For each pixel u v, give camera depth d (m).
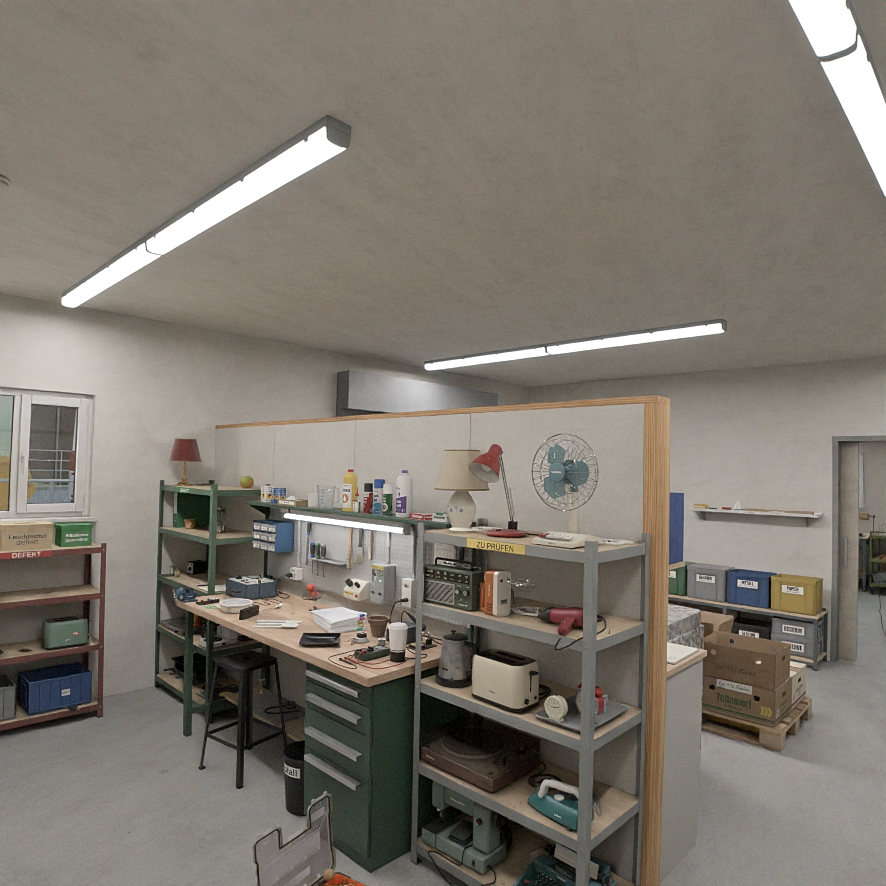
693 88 1.783
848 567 5.921
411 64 1.718
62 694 4.083
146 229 2.994
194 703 4.343
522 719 2.377
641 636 2.520
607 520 2.681
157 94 1.866
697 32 1.543
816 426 6.051
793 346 5.378
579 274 3.581
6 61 1.684
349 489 3.678
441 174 2.388
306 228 2.969
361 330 5.212
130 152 2.230
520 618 2.530
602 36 1.577
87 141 2.146
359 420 3.914
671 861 2.699
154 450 4.917
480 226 2.904
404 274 3.664
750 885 2.584
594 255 3.254
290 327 5.146
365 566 3.728
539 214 2.746
